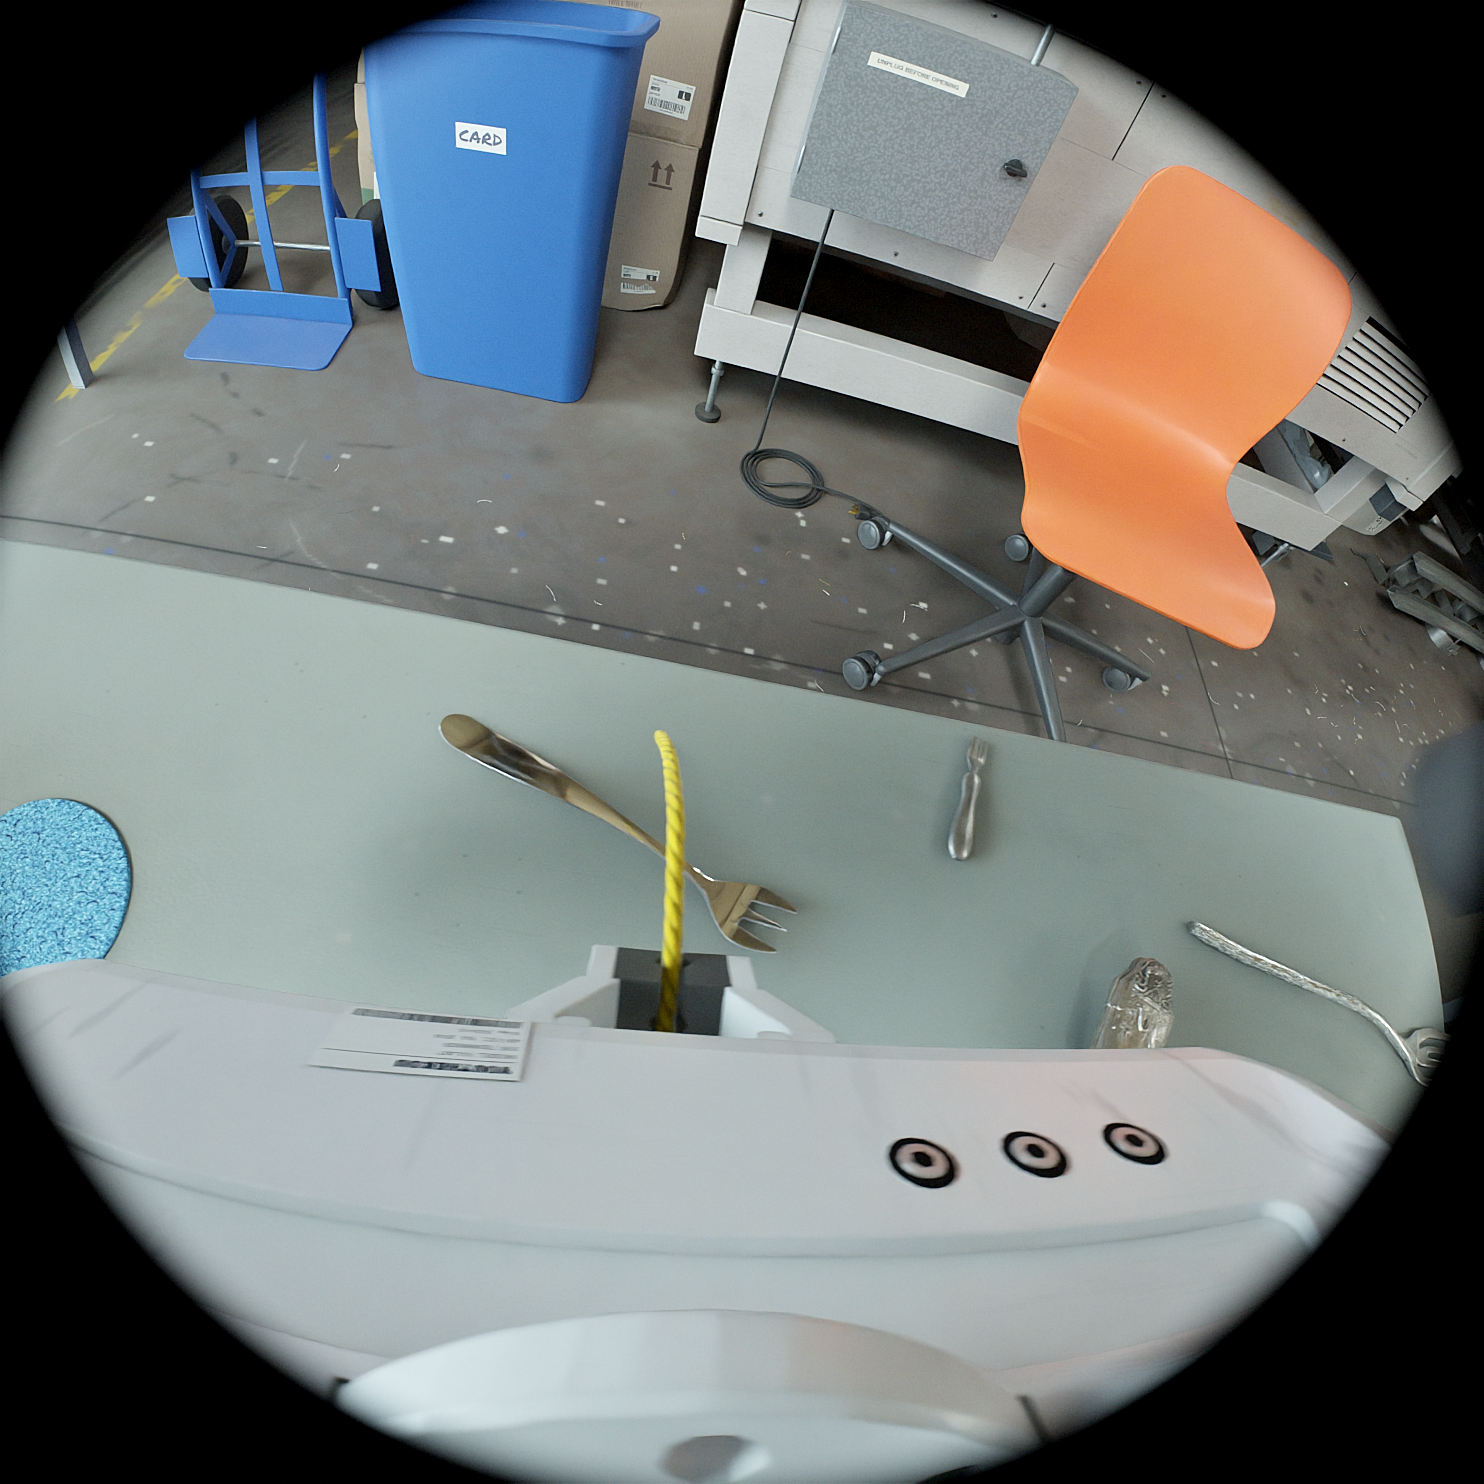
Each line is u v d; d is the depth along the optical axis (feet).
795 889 0.794
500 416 4.821
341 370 4.729
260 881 0.665
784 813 0.838
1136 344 3.441
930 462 5.691
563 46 2.926
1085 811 0.945
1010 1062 0.316
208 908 0.640
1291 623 5.918
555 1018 0.357
